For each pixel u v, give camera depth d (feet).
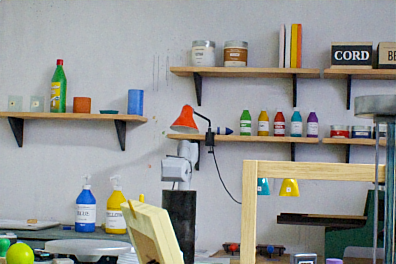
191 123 10.459
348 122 11.625
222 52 12.034
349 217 10.421
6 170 12.539
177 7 12.207
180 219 6.555
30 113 11.826
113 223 10.886
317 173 6.714
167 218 2.654
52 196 12.373
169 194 6.588
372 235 10.100
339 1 11.764
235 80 11.969
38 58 12.565
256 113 11.879
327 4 11.793
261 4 11.973
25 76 12.585
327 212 11.595
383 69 10.935
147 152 12.143
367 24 11.668
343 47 11.107
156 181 12.088
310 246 11.607
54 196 12.367
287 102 11.806
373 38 11.639
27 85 12.569
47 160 12.426
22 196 12.462
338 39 11.730
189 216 6.593
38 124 12.492
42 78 12.531
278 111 11.535
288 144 11.762
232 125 11.933
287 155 11.754
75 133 12.372
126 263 6.015
